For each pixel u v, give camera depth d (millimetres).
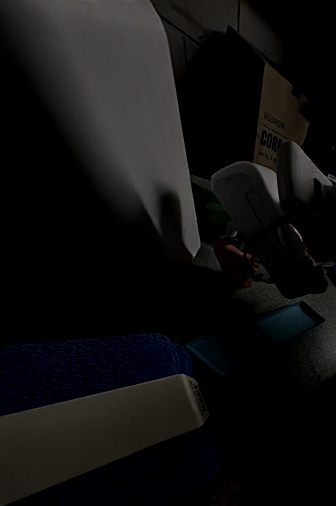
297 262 237
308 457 204
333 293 475
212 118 825
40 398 110
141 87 117
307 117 781
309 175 140
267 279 290
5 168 106
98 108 95
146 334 150
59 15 72
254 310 321
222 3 592
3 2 64
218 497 138
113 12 92
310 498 222
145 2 113
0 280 182
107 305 216
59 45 76
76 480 102
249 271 281
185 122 803
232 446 209
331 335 390
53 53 76
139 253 175
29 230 145
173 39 615
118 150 112
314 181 145
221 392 231
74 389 118
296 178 130
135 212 143
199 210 307
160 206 168
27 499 93
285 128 783
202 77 710
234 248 262
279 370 287
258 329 299
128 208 138
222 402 226
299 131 816
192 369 209
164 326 236
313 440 212
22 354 108
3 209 128
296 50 740
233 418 223
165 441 128
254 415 237
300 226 163
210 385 229
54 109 87
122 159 116
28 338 172
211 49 661
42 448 102
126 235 154
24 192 118
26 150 98
